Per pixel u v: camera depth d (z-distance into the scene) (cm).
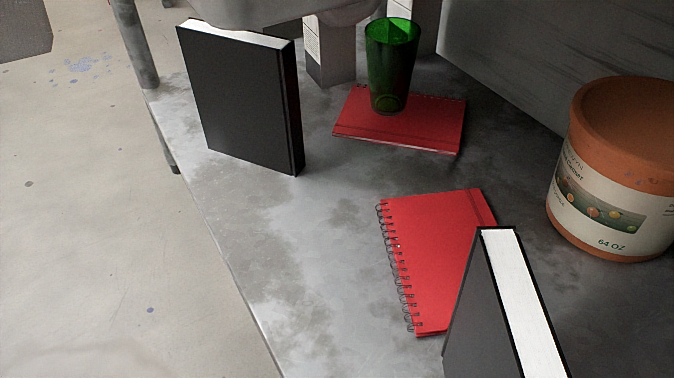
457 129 80.0
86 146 117.0
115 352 78.0
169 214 100.0
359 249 63.5
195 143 80.4
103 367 76.2
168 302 84.6
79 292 86.5
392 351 53.1
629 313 55.9
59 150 116.1
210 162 76.8
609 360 51.8
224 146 76.8
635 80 61.1
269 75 62.3
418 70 95.9
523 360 29.8
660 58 65.7
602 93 59.2
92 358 77.4
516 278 34.2
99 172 110.0
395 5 94.9
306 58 93.5
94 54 150.3
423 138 78.5
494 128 81.7
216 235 65.7
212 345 78.6
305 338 54.4
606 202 55.7
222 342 78.9
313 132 81.9
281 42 60.5
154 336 80.0
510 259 35.4
